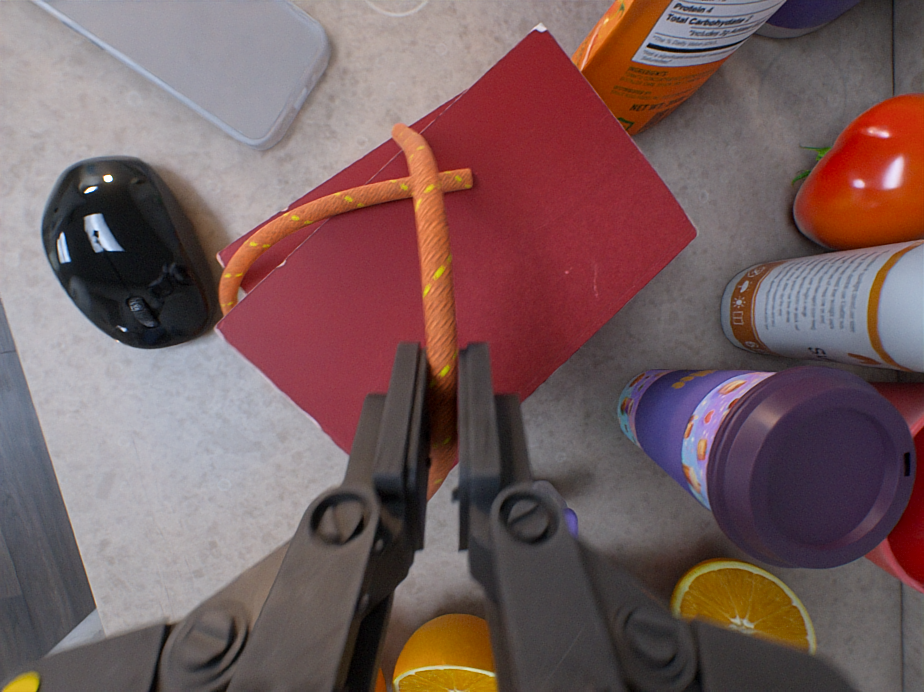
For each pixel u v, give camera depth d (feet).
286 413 0.783
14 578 3.472
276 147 0.728
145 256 0.626
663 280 0.849
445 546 0.855
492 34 0.752
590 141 0.544
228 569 0.803
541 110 0.532
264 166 0.729
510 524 0.209
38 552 3.472
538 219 0.547
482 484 0.223
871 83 0.857
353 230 0.520
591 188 0.551
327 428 0.543
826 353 0.673
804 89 0.840
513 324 0.559
